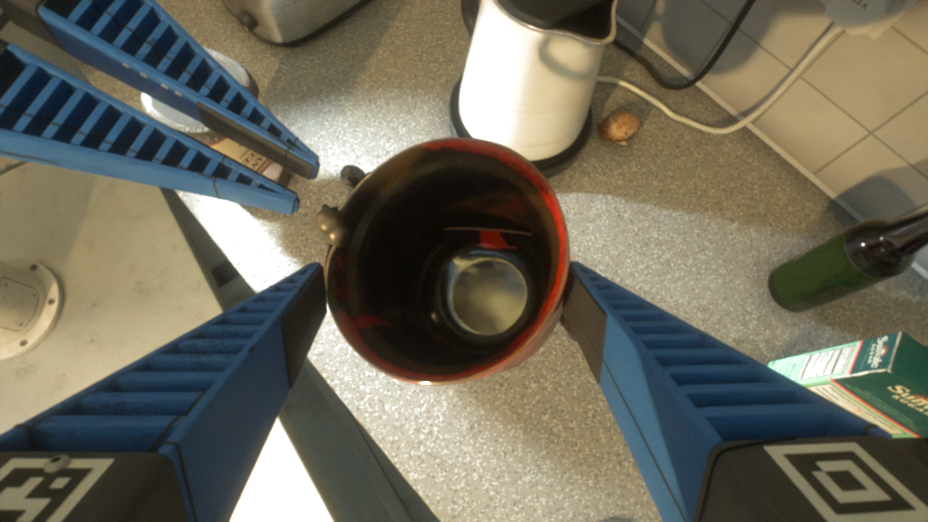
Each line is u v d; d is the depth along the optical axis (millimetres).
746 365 118
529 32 429
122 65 192
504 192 225
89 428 94
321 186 593
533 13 418
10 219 637
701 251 592
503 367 183
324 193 590
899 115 509
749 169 636
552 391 526
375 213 222
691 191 619
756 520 76
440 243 270
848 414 98
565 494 492
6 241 627
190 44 196
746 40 586
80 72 738
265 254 560
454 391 520
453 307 270
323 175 598
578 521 484
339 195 590
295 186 591
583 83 488
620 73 677
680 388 108
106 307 605
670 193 617
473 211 256
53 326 591
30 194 651
